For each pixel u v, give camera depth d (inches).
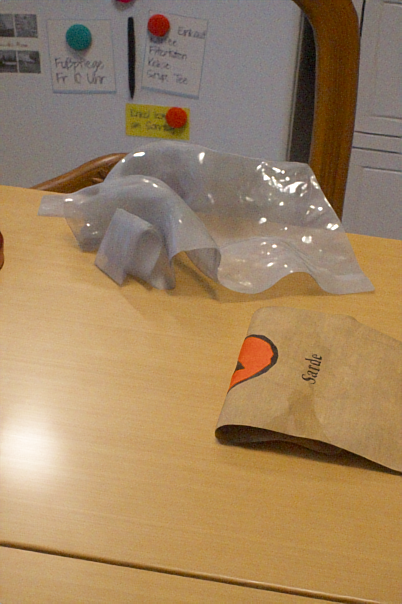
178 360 46.00
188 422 43.15
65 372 44.97
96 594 36.49
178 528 38.93
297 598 36.88
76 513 39.17
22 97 92.03
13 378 44.49
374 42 90.32
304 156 106.75
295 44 87.98
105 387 44.42
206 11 87.77
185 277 50.58
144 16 88.52
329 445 42.38
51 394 43.90
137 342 46.75
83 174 61.88
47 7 89.25
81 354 45.91
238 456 41.87
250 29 87.82
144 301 48.98
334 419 42.57
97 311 48.22
